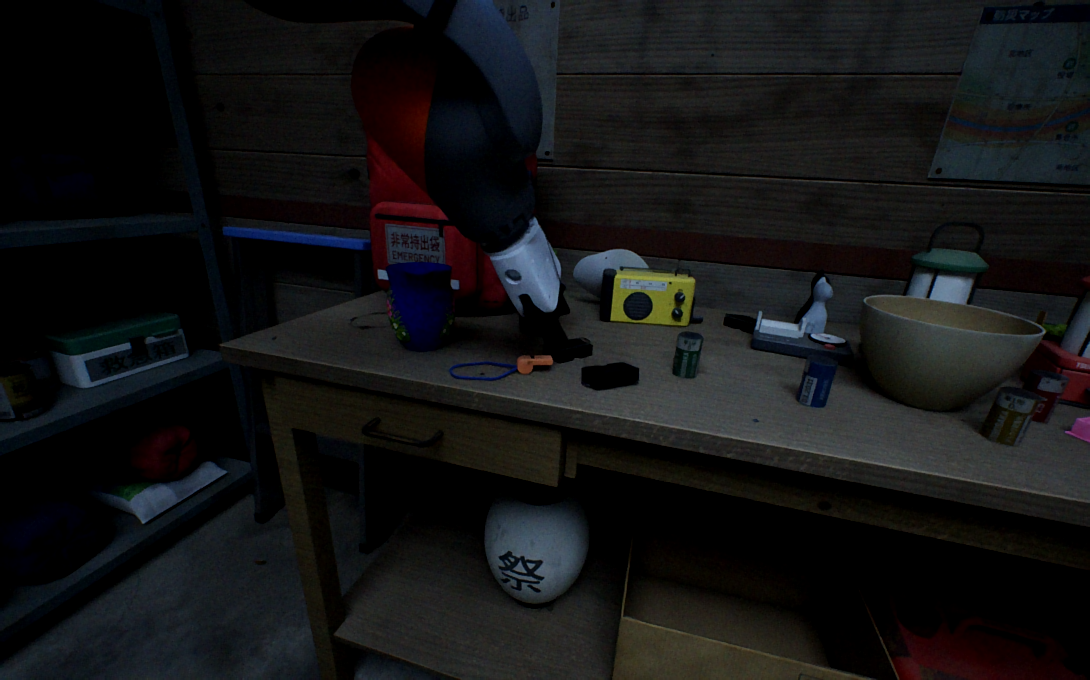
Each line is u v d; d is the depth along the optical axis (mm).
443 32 334
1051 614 1049
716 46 867
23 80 1202
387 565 1080
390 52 383
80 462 1444
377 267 848
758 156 907
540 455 592
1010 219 831
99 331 1158
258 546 1339
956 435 529
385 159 810
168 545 1325
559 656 896
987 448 504
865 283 931
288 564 1284
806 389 575
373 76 386
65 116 1084
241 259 1219
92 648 1039
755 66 861
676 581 1071
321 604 873
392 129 405
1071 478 457
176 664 1016
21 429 963
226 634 1086
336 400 660
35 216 1062
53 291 1322
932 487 458
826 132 863
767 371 684
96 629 1081
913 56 794
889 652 775
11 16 1099
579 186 1021
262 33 1106
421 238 791
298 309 1363
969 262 693
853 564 1150
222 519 1431
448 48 389
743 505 1173
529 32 941
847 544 1131
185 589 1193
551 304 570
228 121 1214
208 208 1326
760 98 874
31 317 1285
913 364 551
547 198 1050
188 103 1229
